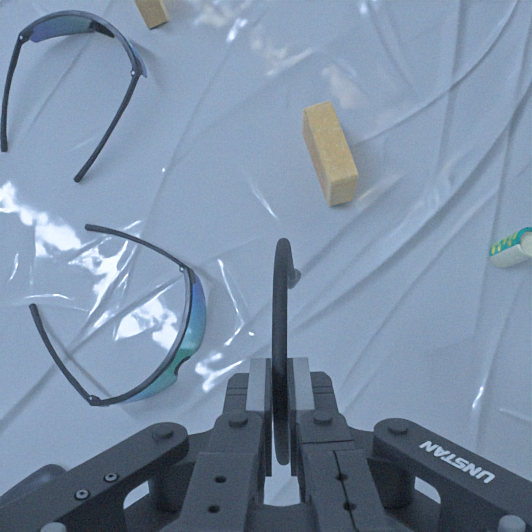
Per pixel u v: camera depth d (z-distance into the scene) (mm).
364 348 457
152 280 478
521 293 453
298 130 490
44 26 494
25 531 90
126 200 491
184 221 484
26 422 468
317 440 121
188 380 464
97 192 494
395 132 483
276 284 174
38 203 497
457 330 454
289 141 489
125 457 115
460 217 468
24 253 491
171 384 458
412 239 467
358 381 454
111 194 493
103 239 487
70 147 503
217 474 102
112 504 106
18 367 475
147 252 483
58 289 483
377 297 463
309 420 130
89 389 468
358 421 449
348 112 489
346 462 104
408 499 123
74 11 467
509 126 474
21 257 491
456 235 466
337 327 461
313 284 468
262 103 496
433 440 119
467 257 462
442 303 458
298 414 138
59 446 462
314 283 468
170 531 94
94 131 504
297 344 462
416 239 467
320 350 460
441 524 108
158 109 502
